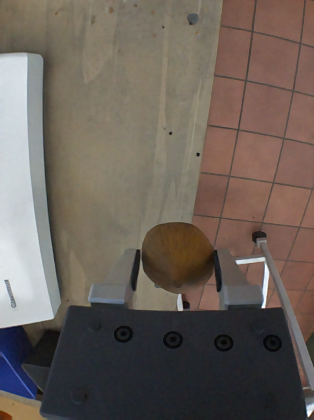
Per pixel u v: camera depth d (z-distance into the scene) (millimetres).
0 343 321
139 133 242
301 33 833
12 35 204
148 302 334
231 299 123
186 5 188
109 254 304
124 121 238
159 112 232
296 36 842
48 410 78
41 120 227
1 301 263
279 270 1324
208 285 1394
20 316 284
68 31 203
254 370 90
